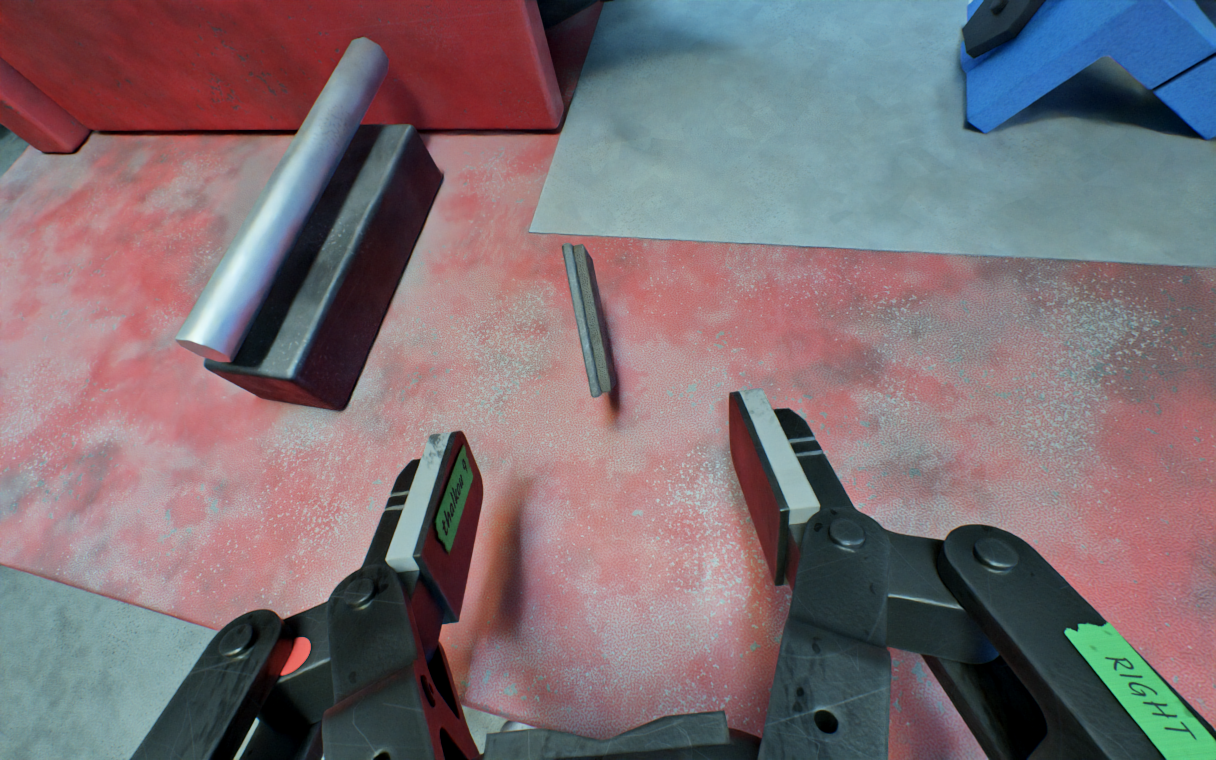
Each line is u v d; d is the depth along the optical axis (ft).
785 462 0.317
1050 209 0.589
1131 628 0.423
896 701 0.431
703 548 0.508
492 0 0.622
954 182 0.627
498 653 0.501
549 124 0.768
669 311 0.626
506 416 0.607
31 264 0.894
